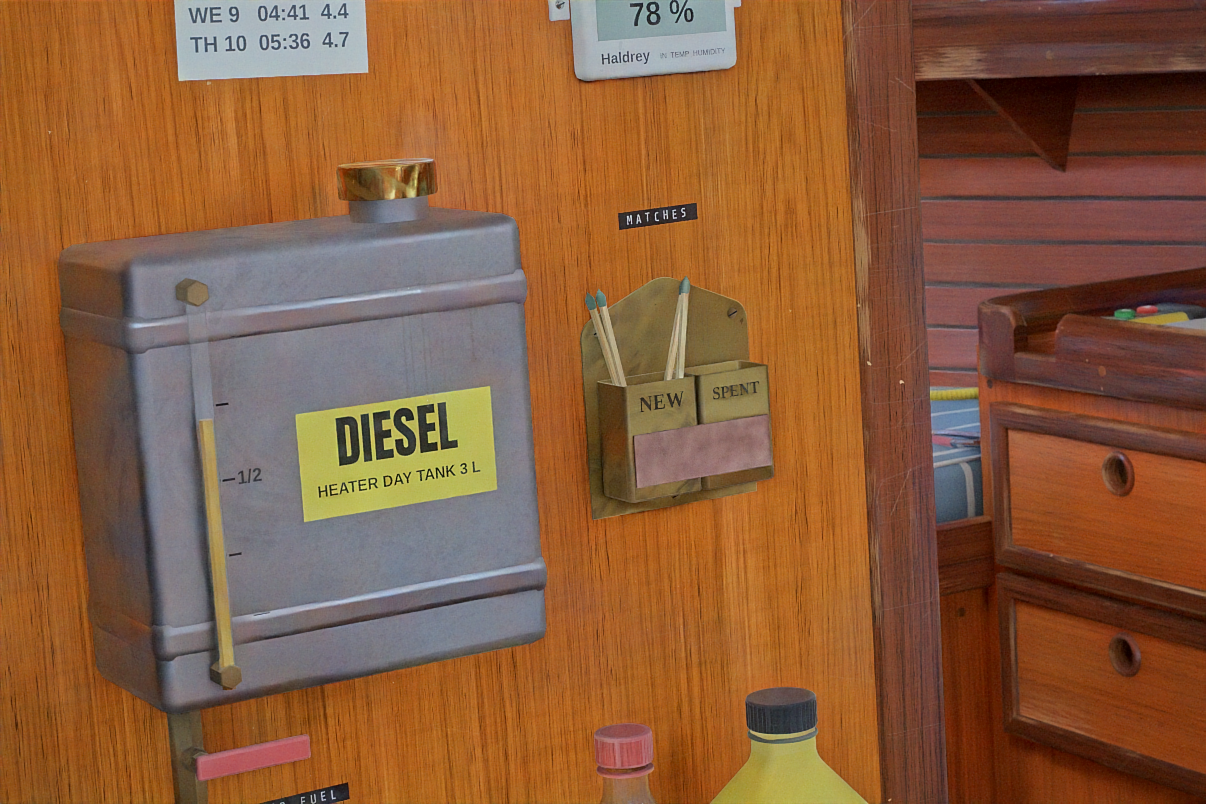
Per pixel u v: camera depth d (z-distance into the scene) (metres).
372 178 1.269
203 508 1.217
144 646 1.225
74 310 1.253
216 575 1.210
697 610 1.478
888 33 1.492
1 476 1.277
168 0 1.294
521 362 1.290
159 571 1.211
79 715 1.308
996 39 3.129
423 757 1.404
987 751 2.871
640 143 1.430
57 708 1.303
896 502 1.527
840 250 1.501
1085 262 3.255
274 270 1.222
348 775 1.383
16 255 1.270
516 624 1.302
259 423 1.226
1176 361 2.515
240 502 1.225
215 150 1.313
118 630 1.254
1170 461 2.548
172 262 1.199
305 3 1.327
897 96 1.499
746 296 1.473
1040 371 2.693
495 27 1.381
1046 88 3.251
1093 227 3.251
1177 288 2.936
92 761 1.314
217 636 1.225
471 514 1.284
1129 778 2.684
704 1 1.420
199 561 1.218
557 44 1.400
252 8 1.314
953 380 3.330
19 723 1.294
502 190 1.393
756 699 1.445
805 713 1.435
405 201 1.277
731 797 1.447
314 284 1.232
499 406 1.286
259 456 1.227
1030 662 2.779
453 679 1.408
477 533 1.287
